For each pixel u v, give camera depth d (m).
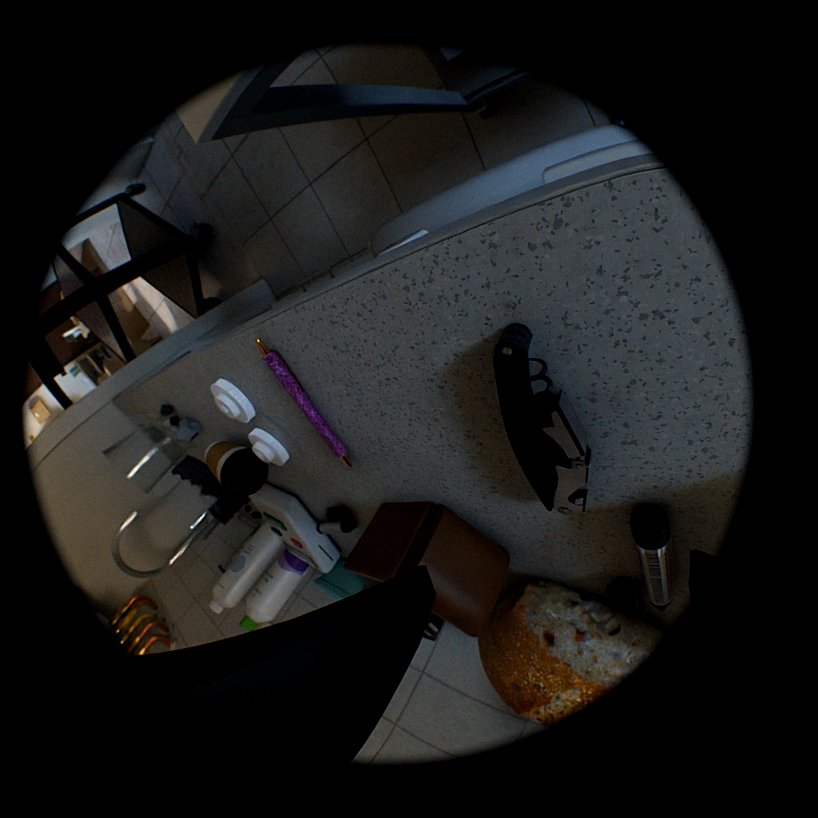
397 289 0.146
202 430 0.541
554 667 0.207
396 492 0.294
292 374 0.243
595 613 0.220
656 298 0.094
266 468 0.430
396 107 0.408
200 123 0.215
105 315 1.239
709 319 0.088
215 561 1.061
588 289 0.105
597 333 0.113
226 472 0.391
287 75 0.849
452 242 0.119
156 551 1.183
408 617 0.074
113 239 2.181
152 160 1.396
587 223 0.092
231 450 0.417
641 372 0.113
